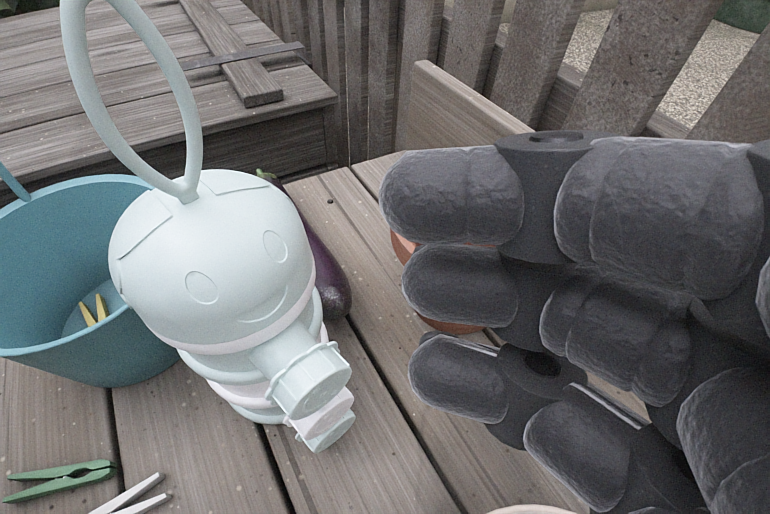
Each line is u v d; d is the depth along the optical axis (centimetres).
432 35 53.3
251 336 15.9
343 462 25.7
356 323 32.9
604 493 5.2
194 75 61.2
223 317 14.2
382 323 32.9
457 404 6.6
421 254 6.6
